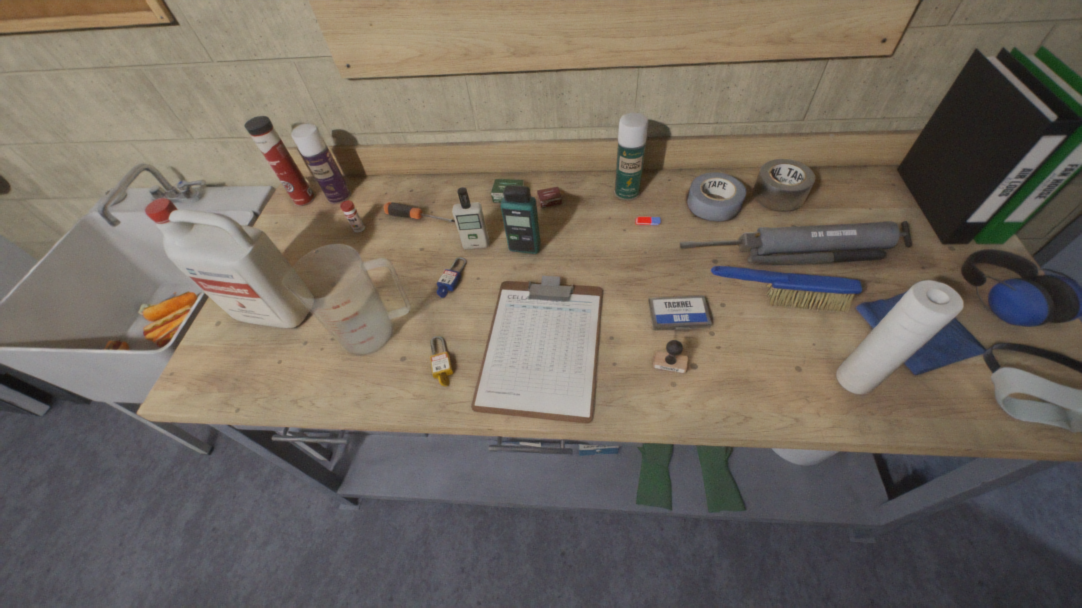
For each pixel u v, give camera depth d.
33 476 1.827
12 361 1.161
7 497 1.784
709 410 0.831
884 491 1.394
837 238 0.984
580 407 0.850
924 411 0.799
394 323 1.006
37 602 1.555
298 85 1.147
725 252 1.050
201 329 1.039
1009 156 0.853
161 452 1.844
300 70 1.115
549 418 0.843
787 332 0.914
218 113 1.228
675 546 1.502
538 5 0.944
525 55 1.026
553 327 0.961
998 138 0.876
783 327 0.921
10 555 1.654
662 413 0.835
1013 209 0.925
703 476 1.454
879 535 1.474
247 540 1.619
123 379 1.215
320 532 1.616
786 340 0.903
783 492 1.415
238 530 1.642
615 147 1.197
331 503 1.672
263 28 1.042
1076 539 1.425
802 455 1.393
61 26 1.052
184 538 1.640
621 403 0.853
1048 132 0.792
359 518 1.633
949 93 0.998
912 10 0.902
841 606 1.373
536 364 0.912
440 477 1.526
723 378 0.866
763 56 0.990
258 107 1.204
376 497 1.523
